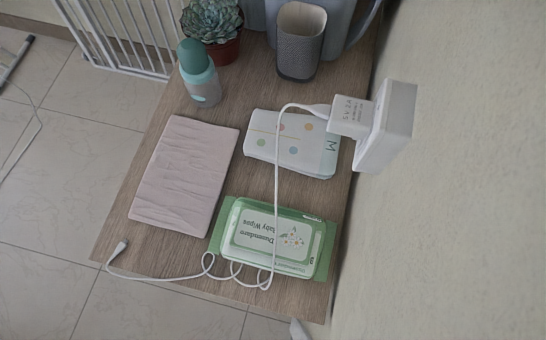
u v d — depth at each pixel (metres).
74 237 1.262
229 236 0.496
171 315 1.167
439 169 0.230
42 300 1.180
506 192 0.150
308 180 0.568
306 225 0.491
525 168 0.141
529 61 0.156
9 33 1.620
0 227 1.273
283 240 0.482
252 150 0.559
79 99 1.487
